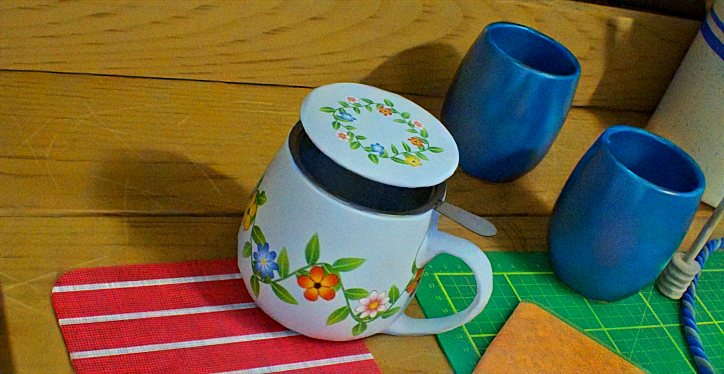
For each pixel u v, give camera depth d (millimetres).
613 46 833
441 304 598
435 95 797
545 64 730
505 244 672
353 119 503
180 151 635
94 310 504
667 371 618
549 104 677
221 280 553
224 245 580
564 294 646
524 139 688
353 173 573
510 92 672
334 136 486
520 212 711
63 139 605
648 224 600
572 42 812
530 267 656
